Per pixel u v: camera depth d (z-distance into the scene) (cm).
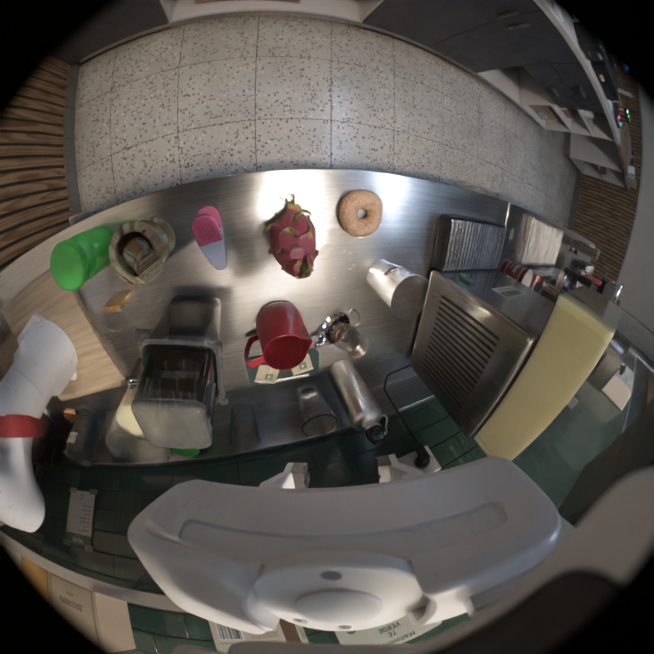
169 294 34.9
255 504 9.0
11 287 15.5
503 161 129.2
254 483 46.5
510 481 7.3
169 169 78.7
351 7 39.5
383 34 59.0
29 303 19.2
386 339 59.1
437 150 114.4
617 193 107.2
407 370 70.5
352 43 62.1
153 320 35.9
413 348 62.2
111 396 39.7
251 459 52.1
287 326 37.3
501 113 101.7
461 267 48.6
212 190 28.8
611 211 128.3
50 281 20.8
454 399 47.7
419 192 39.7
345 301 48.5
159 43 31.0
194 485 10.1
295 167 101.3
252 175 29.7
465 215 45.9
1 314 15.0
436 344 52.1
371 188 36.8
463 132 109.1
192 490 9.5
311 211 36.1
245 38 47.9
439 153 116.0
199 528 6.9
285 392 57.7
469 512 6.7
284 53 60.0
